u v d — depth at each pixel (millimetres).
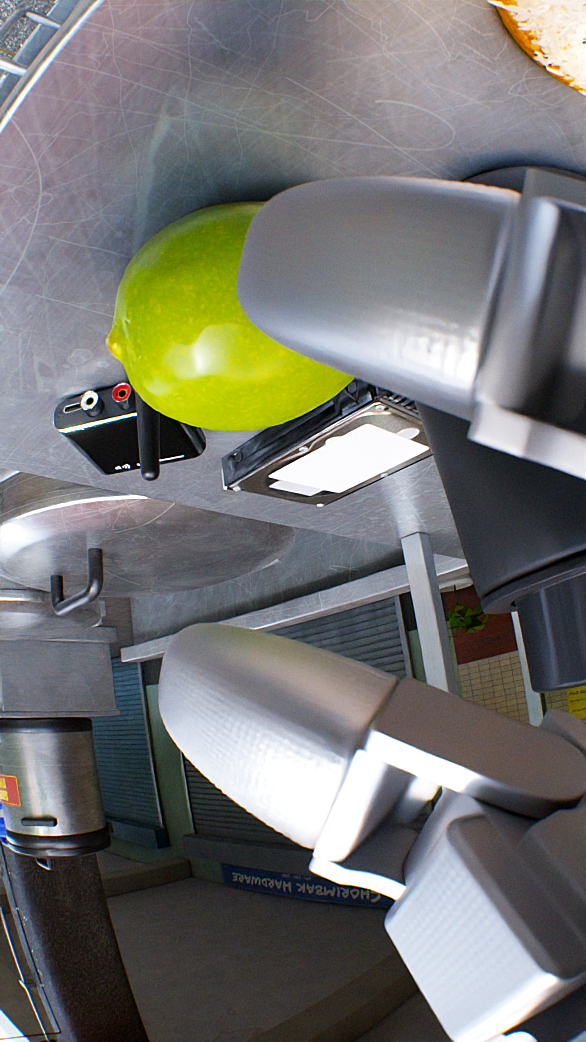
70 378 210
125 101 104
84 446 231
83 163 119
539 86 106
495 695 4402
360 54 99
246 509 381
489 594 136
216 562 583
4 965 2637
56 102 98
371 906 4615
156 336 122
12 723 1039
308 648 73
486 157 133
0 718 1063
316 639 5775
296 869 5146
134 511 438
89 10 76
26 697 1033
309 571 911
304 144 126
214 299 116
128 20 81
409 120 120
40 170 117
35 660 1081
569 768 54
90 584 476
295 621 896
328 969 3338
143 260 123
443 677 456
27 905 1500
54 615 754
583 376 53
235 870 5907
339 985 3016
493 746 57
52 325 178
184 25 86
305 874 5057
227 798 6250
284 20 88
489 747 57
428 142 128
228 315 117
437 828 57
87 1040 1269
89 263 155
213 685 67
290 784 61
